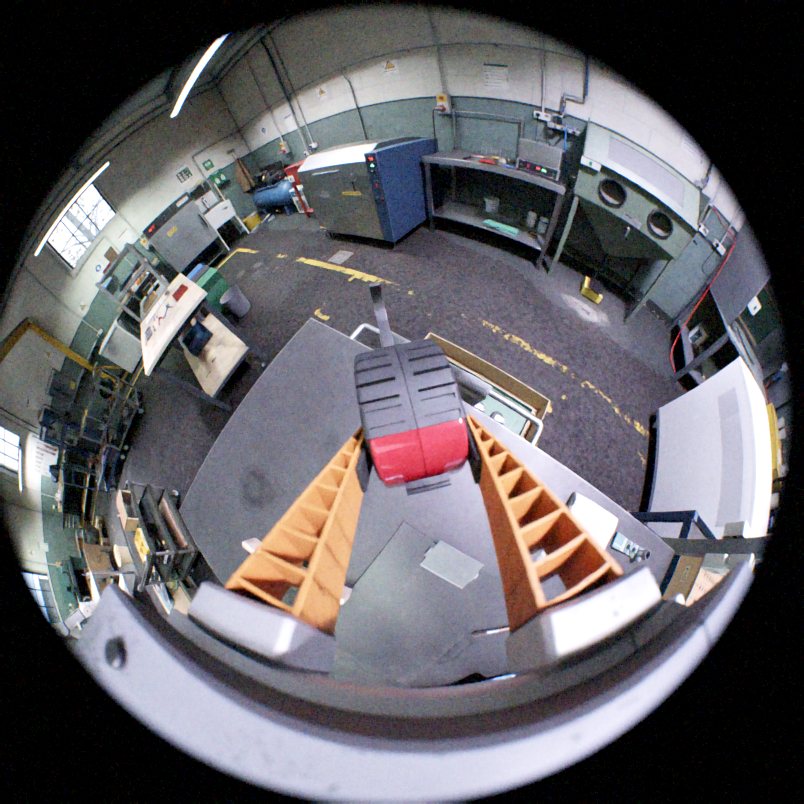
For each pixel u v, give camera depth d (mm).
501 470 72
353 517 71
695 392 520
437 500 374
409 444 79
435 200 1782
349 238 2141
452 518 358
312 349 532
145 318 1175
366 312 1658
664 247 508
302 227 2540
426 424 79
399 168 1206
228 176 2142
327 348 525
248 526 405
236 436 488
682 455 561
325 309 1751
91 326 1461
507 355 1351
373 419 81
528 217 1454
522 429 1128
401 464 81
